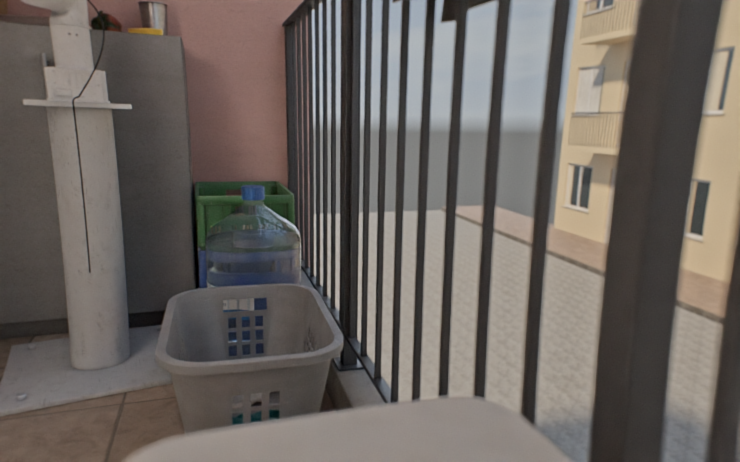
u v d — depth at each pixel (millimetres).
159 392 1528
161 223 1882
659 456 476
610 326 471
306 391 1169
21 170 1763
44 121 1751
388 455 445
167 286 1927
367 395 1294
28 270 1821
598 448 495
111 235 1592
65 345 1799
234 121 2211
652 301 446
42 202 1792
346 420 492
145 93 1797
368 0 1144
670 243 439
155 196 1862
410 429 480
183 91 1820
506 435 476
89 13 2037
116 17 2057
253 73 2194
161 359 1106
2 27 1686
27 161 1762
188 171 1870
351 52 1282
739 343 382
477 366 730
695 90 418
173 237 1900
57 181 1545
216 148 2215
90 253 1569
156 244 1892
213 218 1852
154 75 1793
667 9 409
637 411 463
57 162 1530
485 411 512
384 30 1054
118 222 1613
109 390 1515
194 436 469
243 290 1553
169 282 1926
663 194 429
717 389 396
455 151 781
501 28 648
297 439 464
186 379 1112
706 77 418
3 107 1722
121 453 1271
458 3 746
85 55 1515
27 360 1700
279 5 2171
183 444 459
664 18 411
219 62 2159
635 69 436
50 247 1822
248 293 1556
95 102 1500
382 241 1134
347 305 1399
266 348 1574
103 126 1539
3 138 1737
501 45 651
